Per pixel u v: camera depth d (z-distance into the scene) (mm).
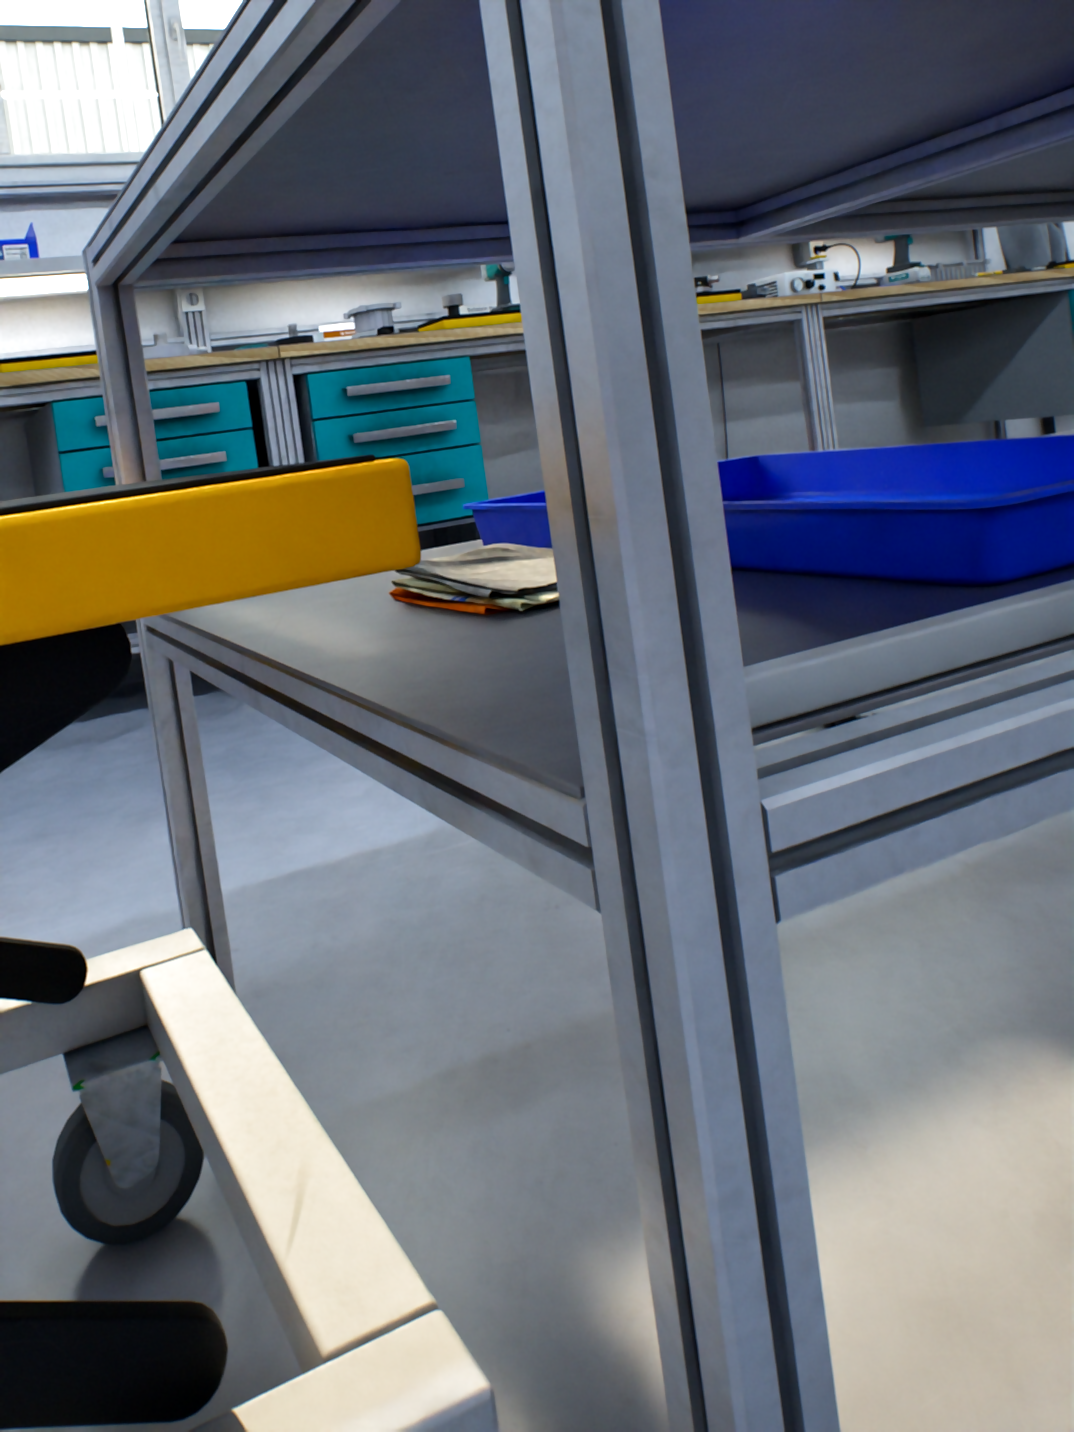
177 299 3163
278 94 567
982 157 998
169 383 2456
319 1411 438
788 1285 317
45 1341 423
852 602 564
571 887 354
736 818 313
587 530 328
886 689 398
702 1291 317
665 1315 338
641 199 307
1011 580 557
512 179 327
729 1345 310
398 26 576
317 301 3393
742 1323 310
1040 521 556
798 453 1119
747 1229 311
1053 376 3737
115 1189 826
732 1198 310
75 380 2375
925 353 4188
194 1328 446
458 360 2740
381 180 908
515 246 330
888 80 819
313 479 373
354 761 530
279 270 1072
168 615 900
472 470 2749
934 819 343
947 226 1435
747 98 813
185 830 1025
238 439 2515
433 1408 432
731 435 4011
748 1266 311
